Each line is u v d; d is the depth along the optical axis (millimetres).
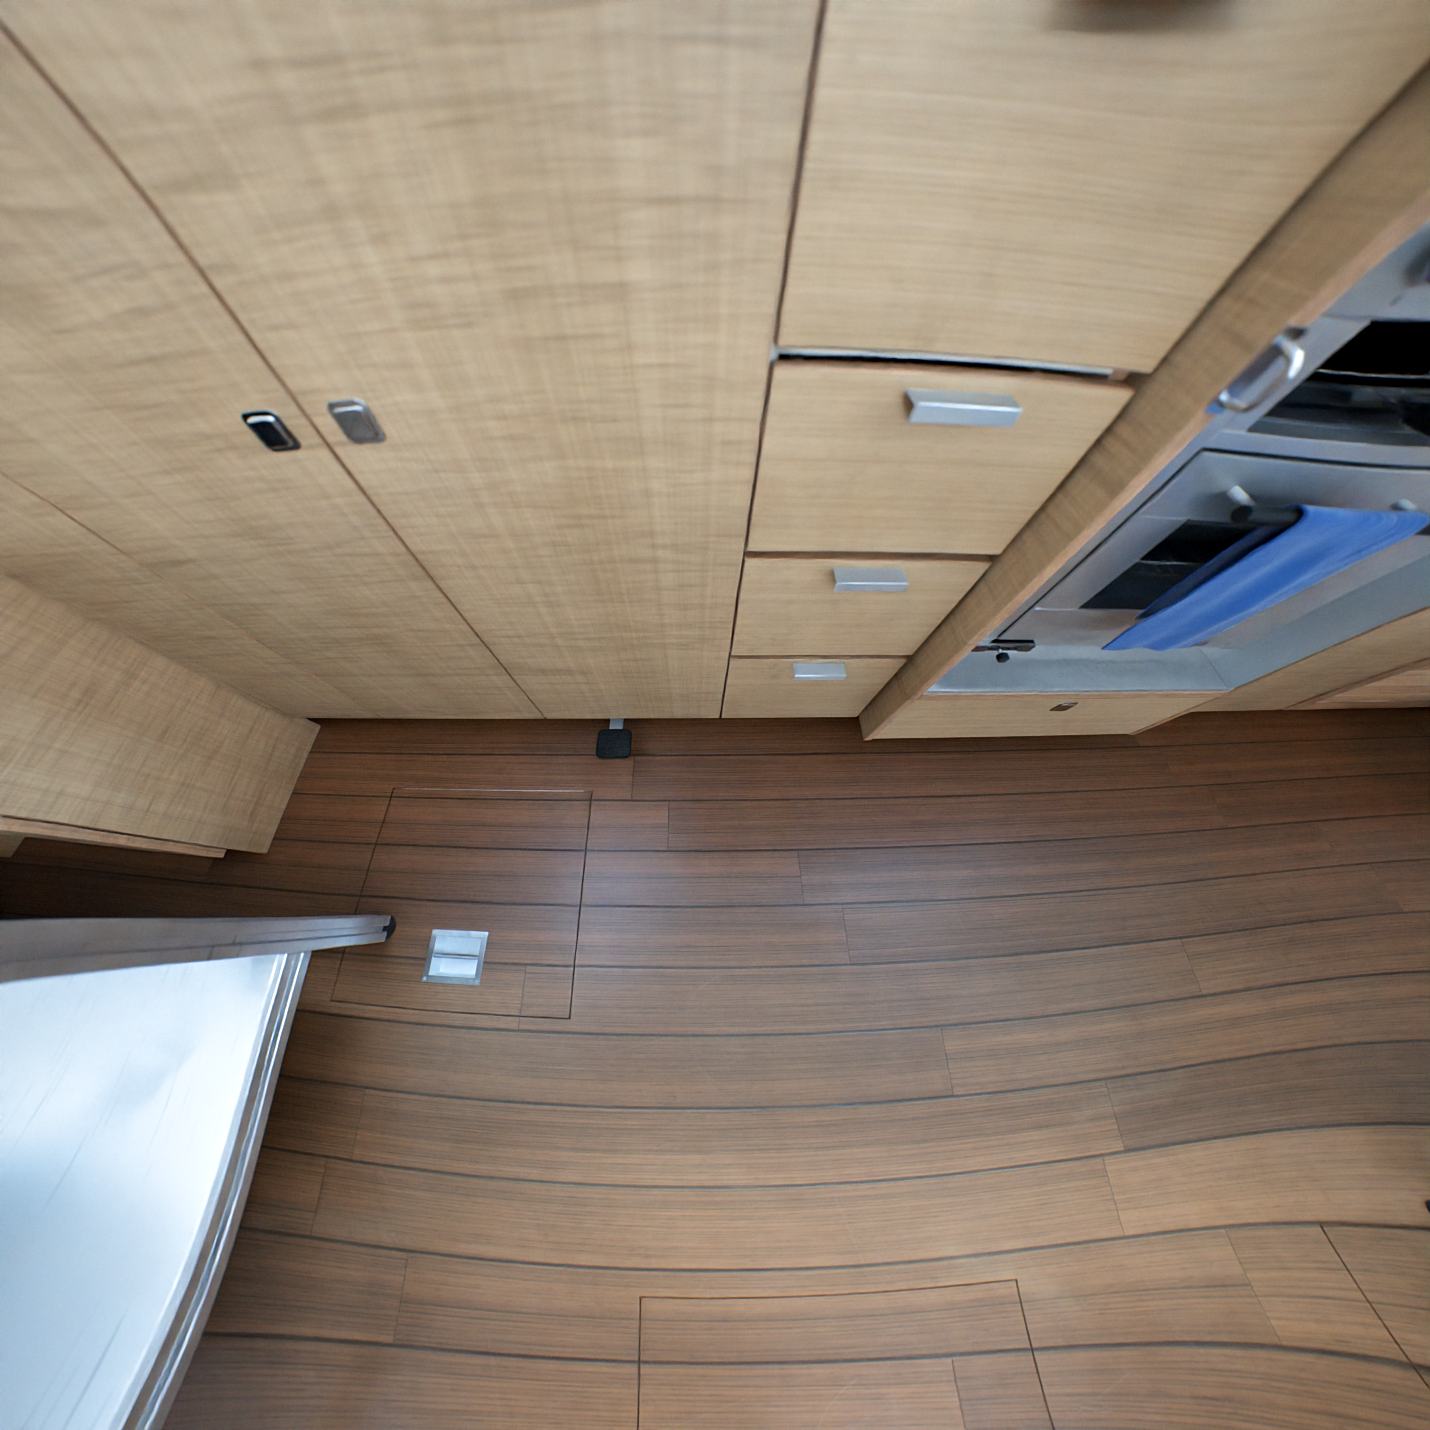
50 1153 353
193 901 686
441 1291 447
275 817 758
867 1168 519
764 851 746
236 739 687
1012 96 148
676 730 869
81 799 463
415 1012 615
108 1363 292
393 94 147
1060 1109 541
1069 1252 459
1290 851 714
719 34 137
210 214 173
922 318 229
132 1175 346
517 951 664
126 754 518
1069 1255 457
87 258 182
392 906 695
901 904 697
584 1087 572
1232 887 686
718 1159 528
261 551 387
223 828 656
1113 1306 431
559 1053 593
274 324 220
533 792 803
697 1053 594
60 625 445
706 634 535
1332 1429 393
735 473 327
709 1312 443
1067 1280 445
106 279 190
